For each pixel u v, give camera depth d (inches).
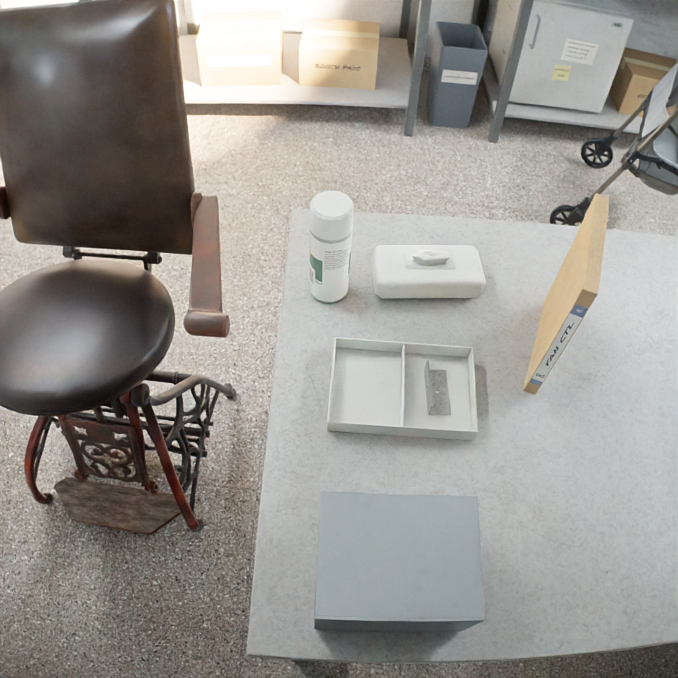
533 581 28.58
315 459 32.71
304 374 35.92
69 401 39.63
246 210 87.99
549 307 35.82
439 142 98.66
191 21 108.80
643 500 31.02
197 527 57.73
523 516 30.72
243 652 52.81
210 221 44.31
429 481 31.98
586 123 95.26
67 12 37.95
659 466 32.24
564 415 34.36
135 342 43.26
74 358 41.16
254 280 79.99
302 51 93.21
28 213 48.28
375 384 35.39
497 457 32.80
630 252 42.47
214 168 93.80
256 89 98.21
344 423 32.78
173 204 46.95
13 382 39.68
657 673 49.95
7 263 81.79
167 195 46.35
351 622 24.28
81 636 52.77
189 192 46.78
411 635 27.11
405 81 100.42
